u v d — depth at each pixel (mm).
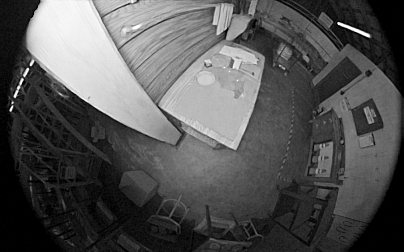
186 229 787
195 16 424
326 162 727
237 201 1054
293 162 1245
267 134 1473
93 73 127
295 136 1450
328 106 1132
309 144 1283
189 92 703
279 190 947
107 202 706
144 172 1156
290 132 1483
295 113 1652
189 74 769
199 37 642
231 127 621
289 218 661
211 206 1028
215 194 1119
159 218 460
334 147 528
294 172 1157
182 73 764
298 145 1373
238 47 976
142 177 969
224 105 674
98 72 143
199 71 784
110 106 244
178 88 716
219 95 702
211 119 634
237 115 652
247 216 880
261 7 2422
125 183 798
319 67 2049
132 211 795
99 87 169
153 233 316
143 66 384
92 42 75
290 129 1508
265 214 863
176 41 475
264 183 1151
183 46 563
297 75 2244
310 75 2513
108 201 729
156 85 560
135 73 361
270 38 3280
